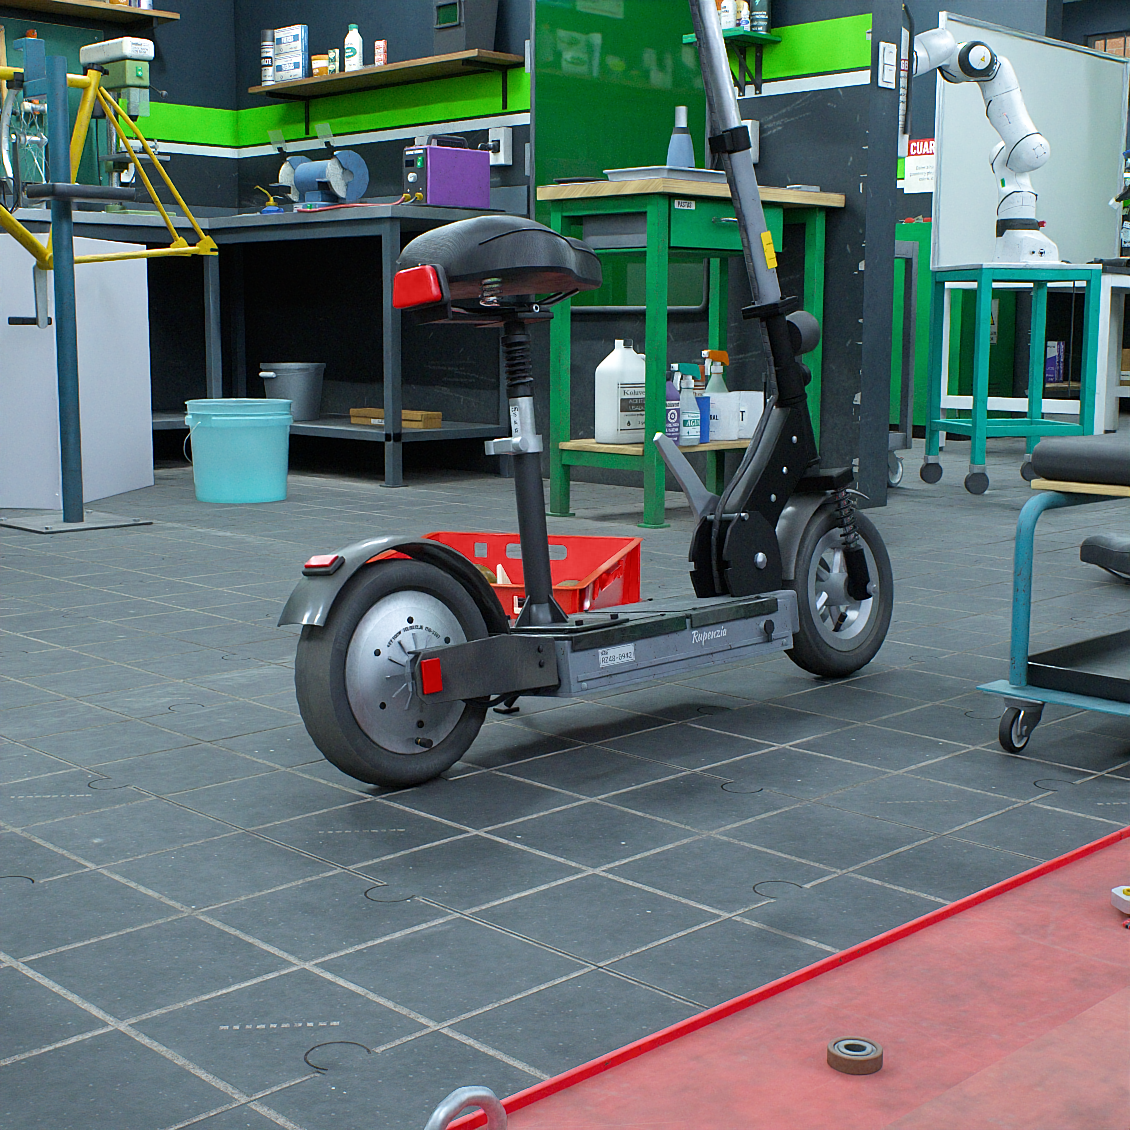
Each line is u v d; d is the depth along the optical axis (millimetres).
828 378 4631
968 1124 698
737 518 2231
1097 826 1715
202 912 1456
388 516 4406
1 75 4086
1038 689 2012
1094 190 7528
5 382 4501
